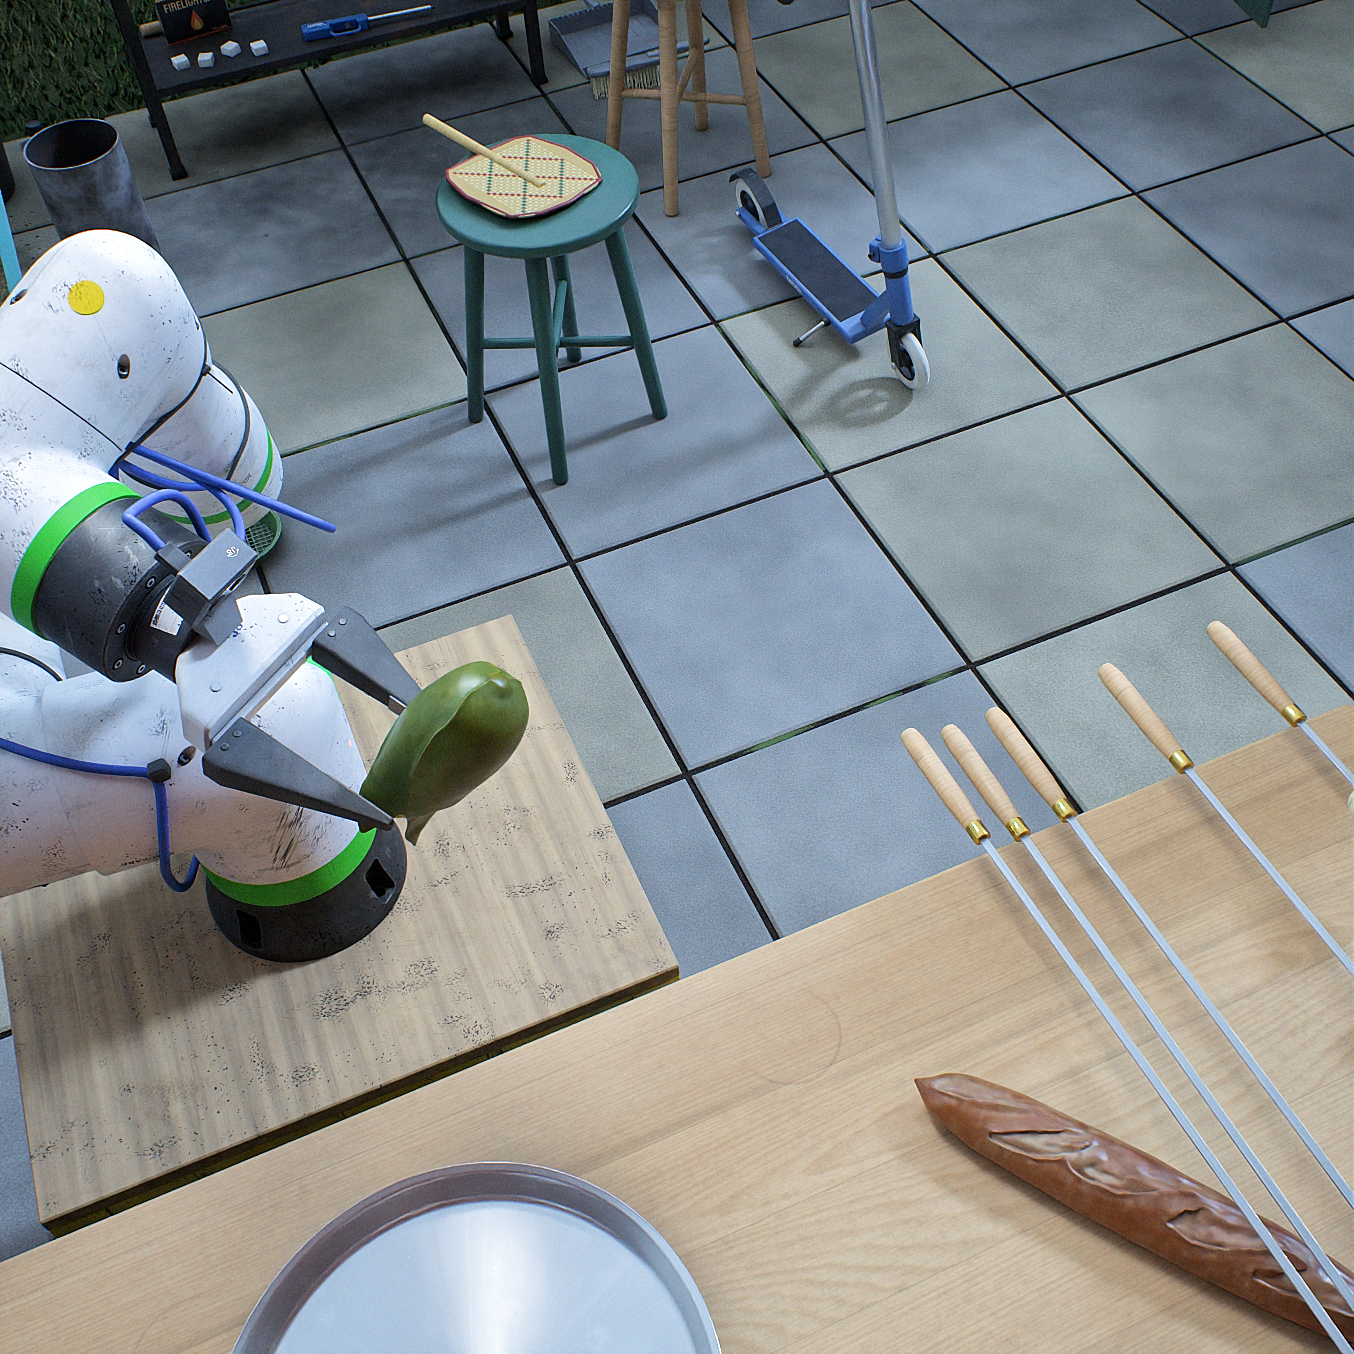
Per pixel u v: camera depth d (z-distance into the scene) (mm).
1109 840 1113
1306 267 2760
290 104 3308
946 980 1046
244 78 3376
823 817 2025
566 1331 905
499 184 2224
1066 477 2429
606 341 2448
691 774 2089
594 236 2160
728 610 2276
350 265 2904
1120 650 2191
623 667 2215
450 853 1177
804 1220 943
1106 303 2719
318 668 999
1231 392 2546
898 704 2144
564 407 2600
